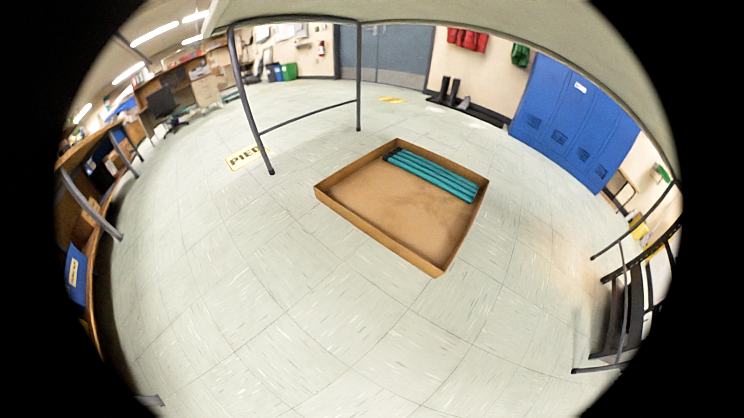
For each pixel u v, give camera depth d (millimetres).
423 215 593
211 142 1048
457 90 1541
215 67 3776
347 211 526
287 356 285
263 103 1709
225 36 2970
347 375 265
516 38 238
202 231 511
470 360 270
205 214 568
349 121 1137
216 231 519
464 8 186
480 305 380
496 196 679
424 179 721
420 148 793
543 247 490
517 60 867
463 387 212
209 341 255
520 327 305
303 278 441
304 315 370
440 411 165
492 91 1363
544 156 1080
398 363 289
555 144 936
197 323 281
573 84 470
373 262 484
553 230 544
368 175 727
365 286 435
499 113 1482
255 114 1405
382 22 474
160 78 886
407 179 717
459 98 1695
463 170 711
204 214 567
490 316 352
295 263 470
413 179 719
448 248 507
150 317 207
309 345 315
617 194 631
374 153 767
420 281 444
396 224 567
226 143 998
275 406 162
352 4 272
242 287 399
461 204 632
